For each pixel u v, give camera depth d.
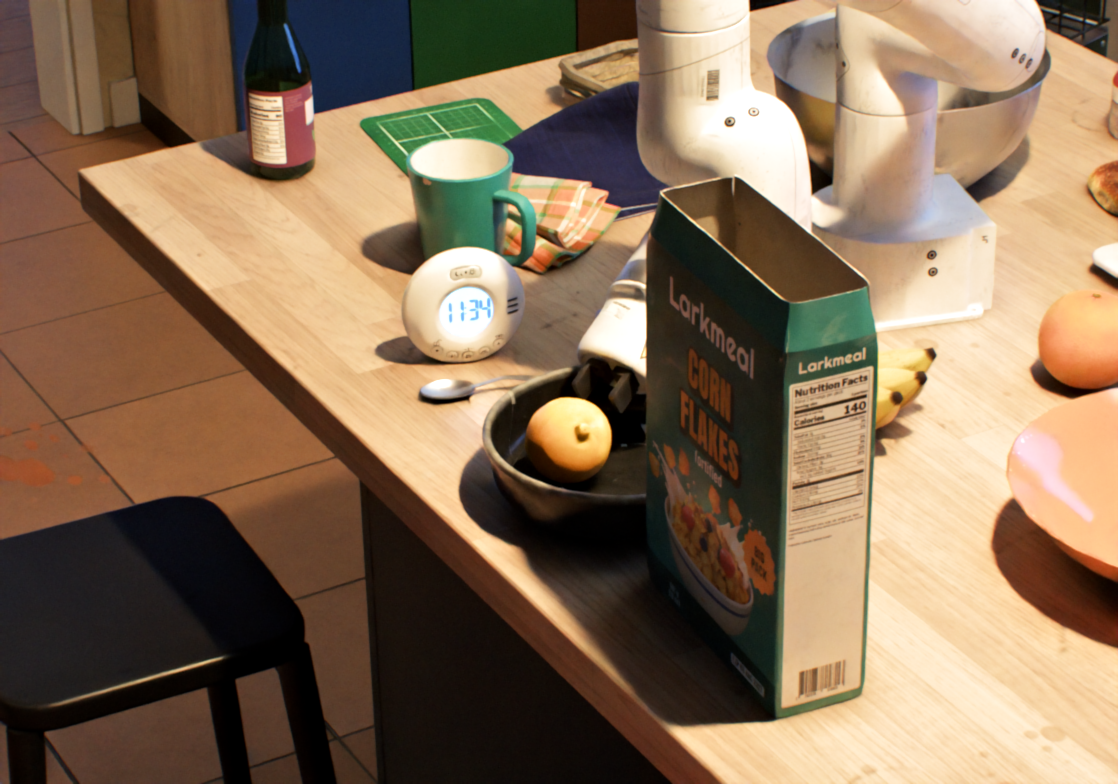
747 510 1.754
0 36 5.328
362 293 2.327
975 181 2.453
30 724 2.278
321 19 4.520
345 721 3.360
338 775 3.266
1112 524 1.969
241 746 2.716
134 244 2.467
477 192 2.279
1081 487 1.984
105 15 4.847
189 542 2.486
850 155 2.217
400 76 4.640
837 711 1.794
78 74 4.853
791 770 1.741
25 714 2.273
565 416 1.989
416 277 2.176
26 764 2.289
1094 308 2.120
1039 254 2.362
